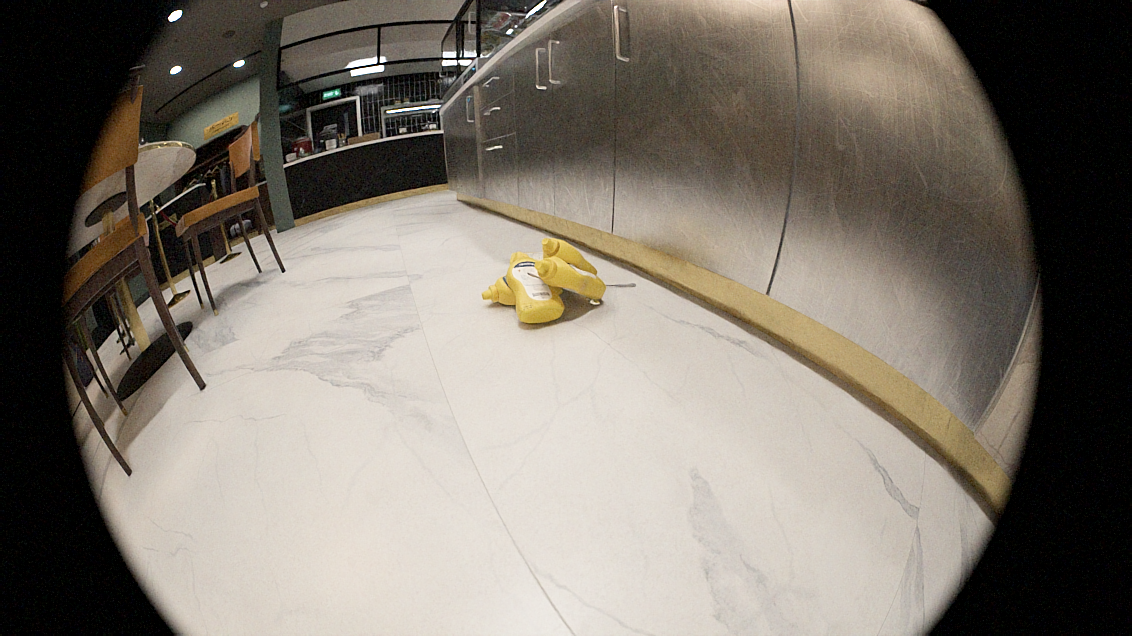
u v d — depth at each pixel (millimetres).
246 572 120
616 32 480
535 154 1055
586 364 489
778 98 309
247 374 433
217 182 2578
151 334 569
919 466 172
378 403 405
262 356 494
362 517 243
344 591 161
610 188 772
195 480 182
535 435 365
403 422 376
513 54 963
